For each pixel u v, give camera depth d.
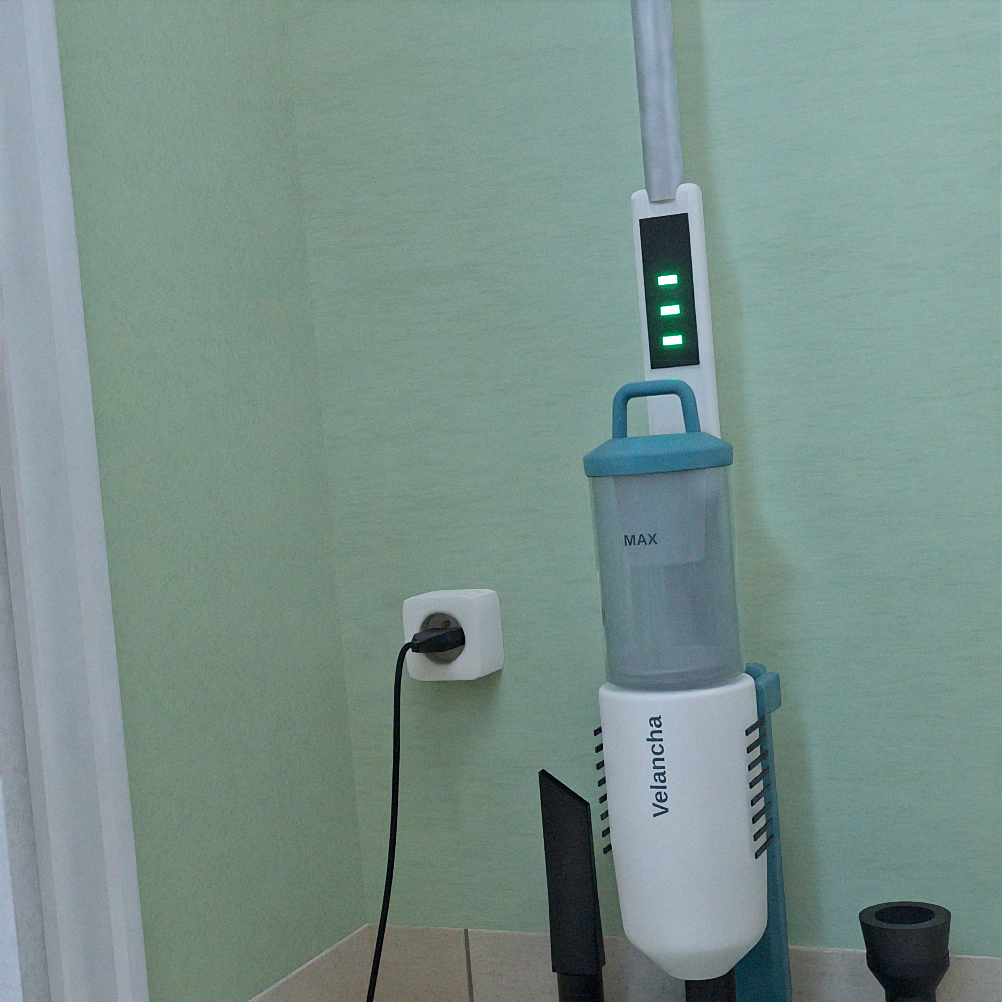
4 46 0.957
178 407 1.120
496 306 1.231
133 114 1.092
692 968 1.011
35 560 0.951
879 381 1.119
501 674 1.253
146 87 1.107
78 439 0.990
